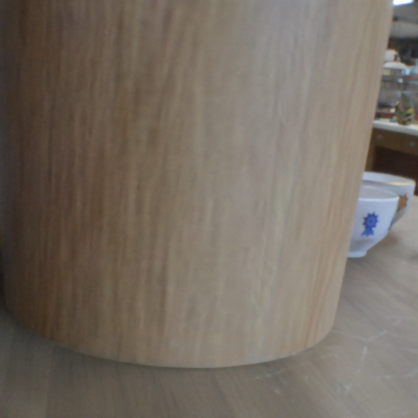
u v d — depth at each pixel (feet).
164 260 0.967
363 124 1.091
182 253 0.965
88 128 0.939
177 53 0.887
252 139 0.937
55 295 1.039
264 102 0.926
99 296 1.000
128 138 0.925
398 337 1.224
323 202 1.045
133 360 1.015
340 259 1.162
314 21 0.924
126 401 0.895
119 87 0.909
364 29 1.002
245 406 0.910
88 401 0.884
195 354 1.014
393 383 1.020
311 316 1.115
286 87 0.933
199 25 0.877
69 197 0.980
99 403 0.881
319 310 1.133
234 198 0.955
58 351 1.037
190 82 0.897
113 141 0.931
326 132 1.001
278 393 0.958
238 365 1.042
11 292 1.150
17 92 1.014
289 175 0.980
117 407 0.875
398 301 1.448
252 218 0.973
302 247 1.040
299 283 1.061
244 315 1.018
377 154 16.190
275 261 1.015
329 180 1.040
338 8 0.943
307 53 0.934
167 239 0.958
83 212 0.975
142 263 0.971
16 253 1.100
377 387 1.001
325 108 0.984
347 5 0.954
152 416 0.860
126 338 1.007
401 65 40.105
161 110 0.908
